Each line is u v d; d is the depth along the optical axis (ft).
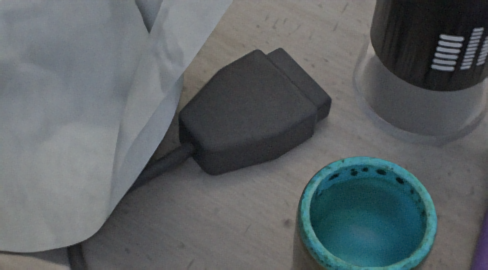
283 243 1.281
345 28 1.496
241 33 1.482
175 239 1.279
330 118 1.399
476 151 1.376
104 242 1.272
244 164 1.329
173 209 1.304
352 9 1.519
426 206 1.121
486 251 1.205
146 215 1.297
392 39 1.261
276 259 1.268
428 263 1.272
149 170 1.287
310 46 1.473
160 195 1.316
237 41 1.473
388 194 1.187
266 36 1.481
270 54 1.390
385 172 1.157
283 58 1.386
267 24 1.495
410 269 1.081
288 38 1.480
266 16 1.504
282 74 1.355
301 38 1.481
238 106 1.320
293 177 1.340
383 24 1.268
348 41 1.482
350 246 1.241
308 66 1.451
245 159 1.319
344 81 1.438
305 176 1.342
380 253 1.232
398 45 1.257
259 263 1.263
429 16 1.182
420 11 1.185
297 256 1.148
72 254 1.238
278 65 1.379
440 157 1.367
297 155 1.361
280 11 1.511
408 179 1.141
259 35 1.481
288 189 1.329
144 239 1.277
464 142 1.384
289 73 1.371
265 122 1.306
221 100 1.324
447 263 1.272
